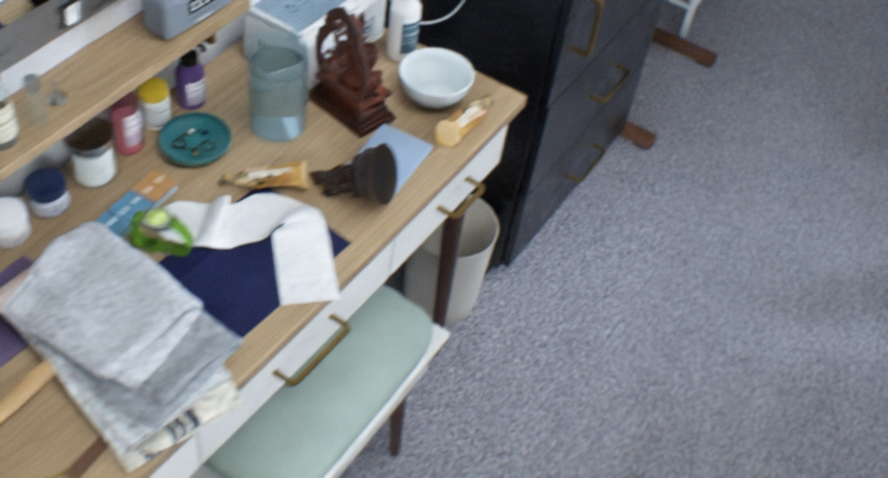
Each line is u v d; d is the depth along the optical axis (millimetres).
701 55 2705
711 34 2832
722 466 1813
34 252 1340
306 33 1507
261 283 1286
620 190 2382
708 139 2501
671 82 2676
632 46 2117
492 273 2210
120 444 1097
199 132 1501
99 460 1103
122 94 1342
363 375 1490
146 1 1381
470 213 2076
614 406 1935
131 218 1350
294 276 1290
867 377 1932
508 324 2103
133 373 1124
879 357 1966
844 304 2080
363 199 1391
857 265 2160
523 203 1989
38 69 1356
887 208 2286
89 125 1402
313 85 1560
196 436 1197
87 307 1189
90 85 1340
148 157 1470
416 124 1502
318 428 1426
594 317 2104
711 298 2121
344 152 1463
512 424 1920
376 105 1496
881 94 2605
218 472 1419
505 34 1770
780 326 2050
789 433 1853
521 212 2007
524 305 2139
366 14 1580
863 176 2372
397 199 1389
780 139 2489
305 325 1254
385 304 1591
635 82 2305
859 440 1823
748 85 2655
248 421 1438
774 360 1986
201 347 1154
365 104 1457
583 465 1842
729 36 2822
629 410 1926
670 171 2422
